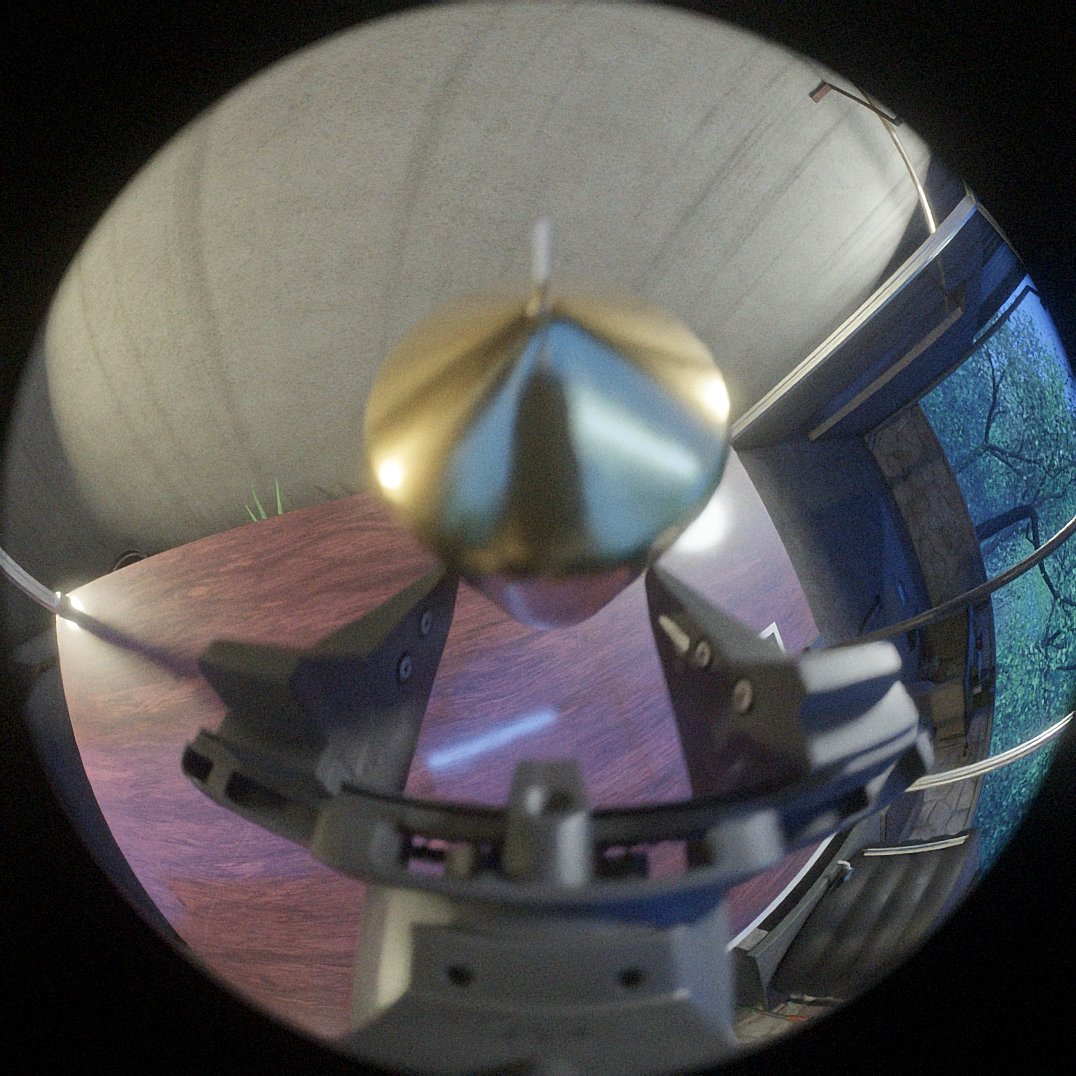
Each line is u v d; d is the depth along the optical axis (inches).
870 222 18.16
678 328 2.35
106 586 8.11
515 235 19.06
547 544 2.01
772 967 17.65
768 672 2.30
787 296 32.15
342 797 2.10
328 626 12.57
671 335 2.22
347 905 8.01
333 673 2.36
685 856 2.03
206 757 1.99
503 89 7.98
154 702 7.98
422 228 16.10
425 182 13.03
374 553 14.28
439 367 1.99
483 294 2.24
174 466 20.75
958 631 86.17
